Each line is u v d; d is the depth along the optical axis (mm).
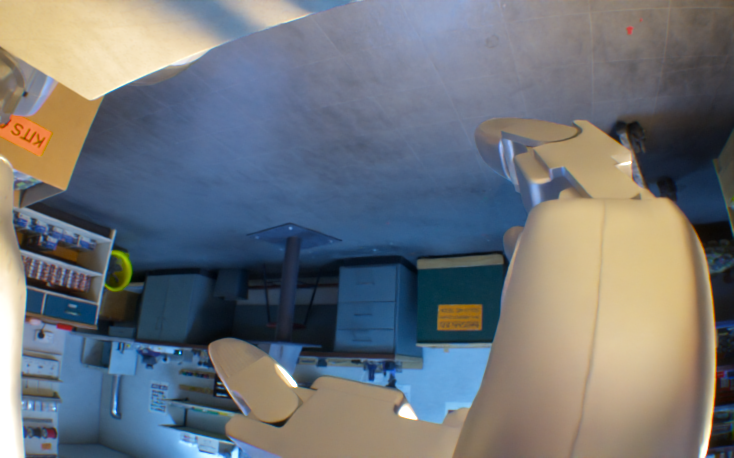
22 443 161
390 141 1656
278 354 2549
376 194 2166
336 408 91
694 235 67
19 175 1142
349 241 2968
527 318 64
